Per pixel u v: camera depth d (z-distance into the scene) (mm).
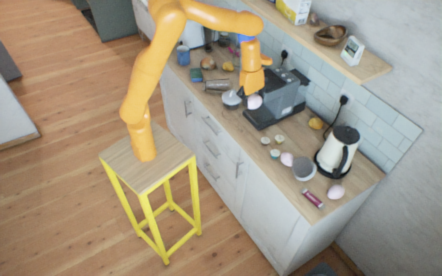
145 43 3569
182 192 2345
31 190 2277
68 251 2012
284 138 1551
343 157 1241
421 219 1410
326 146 1344
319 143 1544
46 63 3228
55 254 1995
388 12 1128
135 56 3399
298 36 1299
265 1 1483
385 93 1283
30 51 3340
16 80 3031
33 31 3583
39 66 3189
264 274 1997
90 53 3385
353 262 2023
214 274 1978
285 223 1531
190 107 1938
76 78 3106
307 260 2031
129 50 3463
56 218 2151
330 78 1490
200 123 1912
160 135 1471
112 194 2298
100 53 3396
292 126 1607
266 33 1744
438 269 1454
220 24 957
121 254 2021
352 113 1470
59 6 3977
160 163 1367
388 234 1634
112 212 2206
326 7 1342
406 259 1602
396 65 1190
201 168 2320
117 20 3448
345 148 1254
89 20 3804
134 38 3621
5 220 2120
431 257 1458
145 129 1228
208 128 1833
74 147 2553
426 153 1245
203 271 1986
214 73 1849
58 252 2004
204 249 2077
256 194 1679
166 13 814
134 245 2065
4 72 2932
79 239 2067
